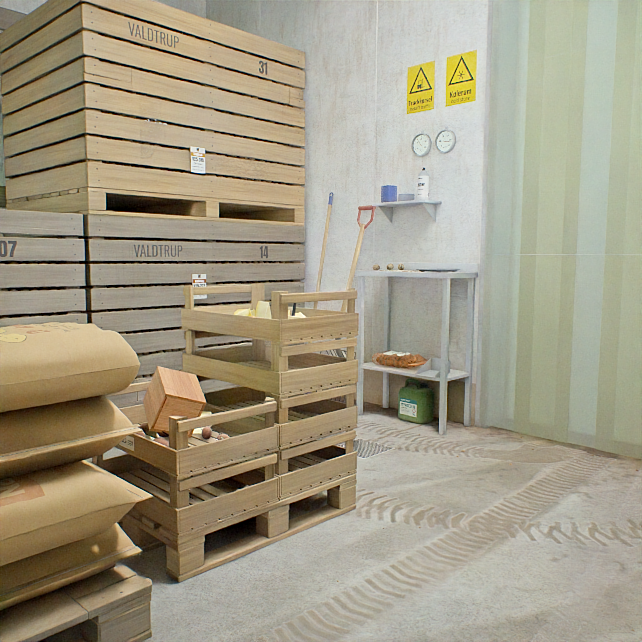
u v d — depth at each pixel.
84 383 1.419
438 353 3.773
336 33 4.169
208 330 2.365
